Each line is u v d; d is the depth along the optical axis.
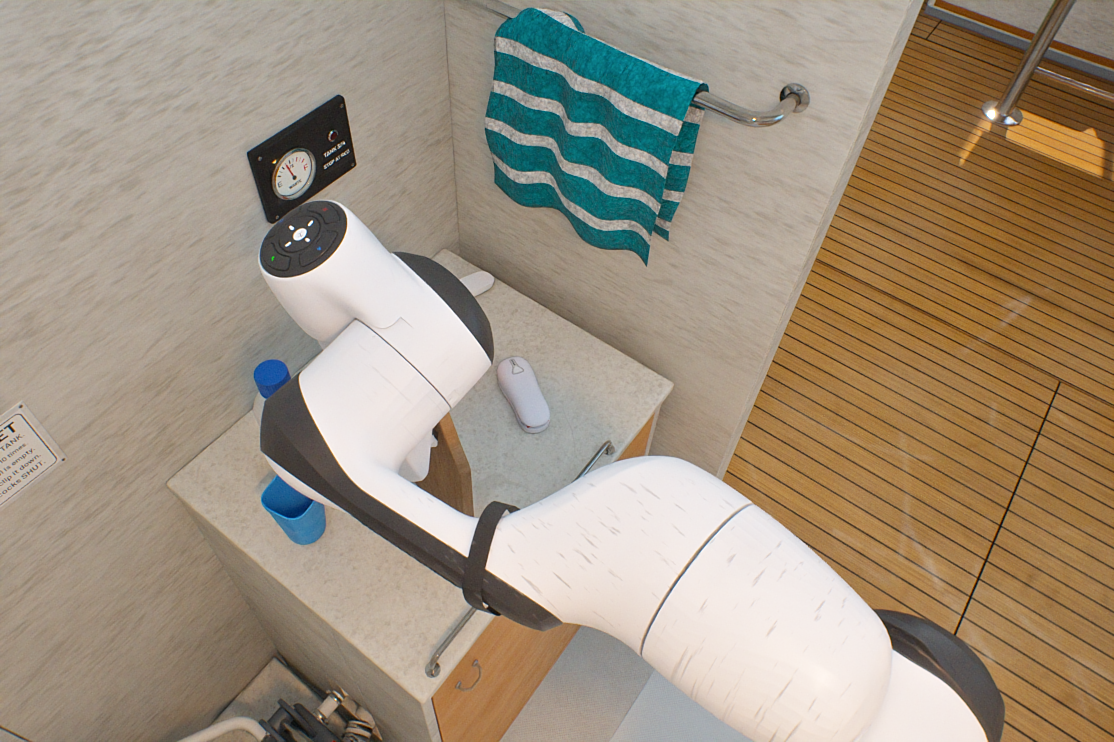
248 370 1.153
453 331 0.567
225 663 1.517
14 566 0.972
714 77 0.927
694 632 0.426
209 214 0.955
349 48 1.009
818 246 1.046
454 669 1.049
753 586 0.424
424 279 0.582
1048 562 1.964
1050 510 2.052
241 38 0.872
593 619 0.470
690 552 0.437
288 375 1.003
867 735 0.438
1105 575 1.949
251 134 0.948
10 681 1.065
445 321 0.566
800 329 2.389
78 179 0.796
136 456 1.053
